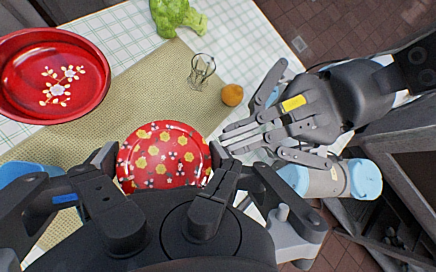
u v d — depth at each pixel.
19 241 0.068
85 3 1.006
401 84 0.149
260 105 0.170
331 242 1.436
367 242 1.192
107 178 0.080
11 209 0.065
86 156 0.415
